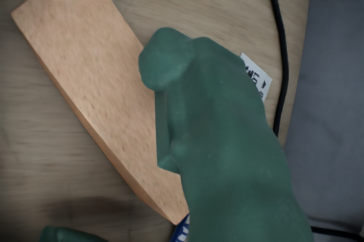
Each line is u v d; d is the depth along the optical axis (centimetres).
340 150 26.5
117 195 18.9
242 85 7.2
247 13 23.0
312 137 28.9
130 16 16.8
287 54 26.8
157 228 21.8
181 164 6.3
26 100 14.1
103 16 14.5
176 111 7.2
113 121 15.0
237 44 23.0
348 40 25.9
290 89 29.4
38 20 12.8
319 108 28.4
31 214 15.3
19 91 13.7
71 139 16.1
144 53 8.4
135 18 17.0
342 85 26.5
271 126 28.5
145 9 17.3
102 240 13.7
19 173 14.5
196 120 6.6
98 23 14.4
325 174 27.5
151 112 16.0
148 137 16.0
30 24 12.6
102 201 18.3
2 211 14.1
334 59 27.1
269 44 25.6
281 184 5.5
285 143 31.2
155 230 21.7
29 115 14.3
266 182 5.2
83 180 17.1
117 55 15.0
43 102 14.7
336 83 27.0
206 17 20.4
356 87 25.4
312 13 28.8
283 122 29.8
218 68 7.0
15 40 13.0
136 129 15.6
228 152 5.3
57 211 16.4
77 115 15.4
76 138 16.3
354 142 25.4
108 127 14.8
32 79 14.0
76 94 14.0
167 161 6.8
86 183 17.3
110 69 14.8
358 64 25.2
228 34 22.1
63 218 16.7
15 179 14.4
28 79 13.9
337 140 26.8
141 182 15.8
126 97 15.3
